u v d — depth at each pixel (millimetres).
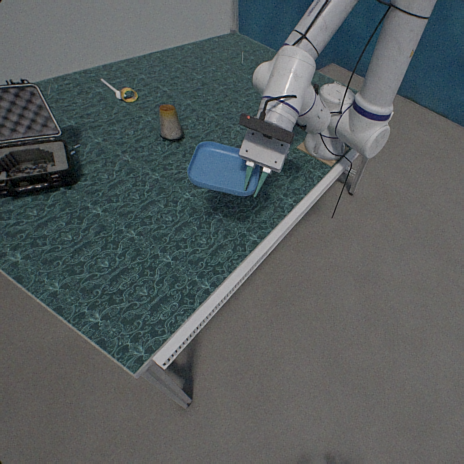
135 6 1427
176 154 1161
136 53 1548
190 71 1582
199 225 977
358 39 3773
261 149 707
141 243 889
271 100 636
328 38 837
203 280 861
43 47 1205
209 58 1723
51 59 1250
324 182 1261
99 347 696
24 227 836
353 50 3890
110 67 1434
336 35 3801
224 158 800
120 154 1094
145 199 993
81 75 1341
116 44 1442
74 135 1101
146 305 780
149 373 769
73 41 1285
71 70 1335
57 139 1069
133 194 994
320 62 3815
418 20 840
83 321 723
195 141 1234
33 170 948
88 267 807
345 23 3729
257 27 2489
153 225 937
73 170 958
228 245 955
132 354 703
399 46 892
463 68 3400
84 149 1069
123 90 1260
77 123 1144
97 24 1330
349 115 1135
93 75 1362
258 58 1872
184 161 1146
